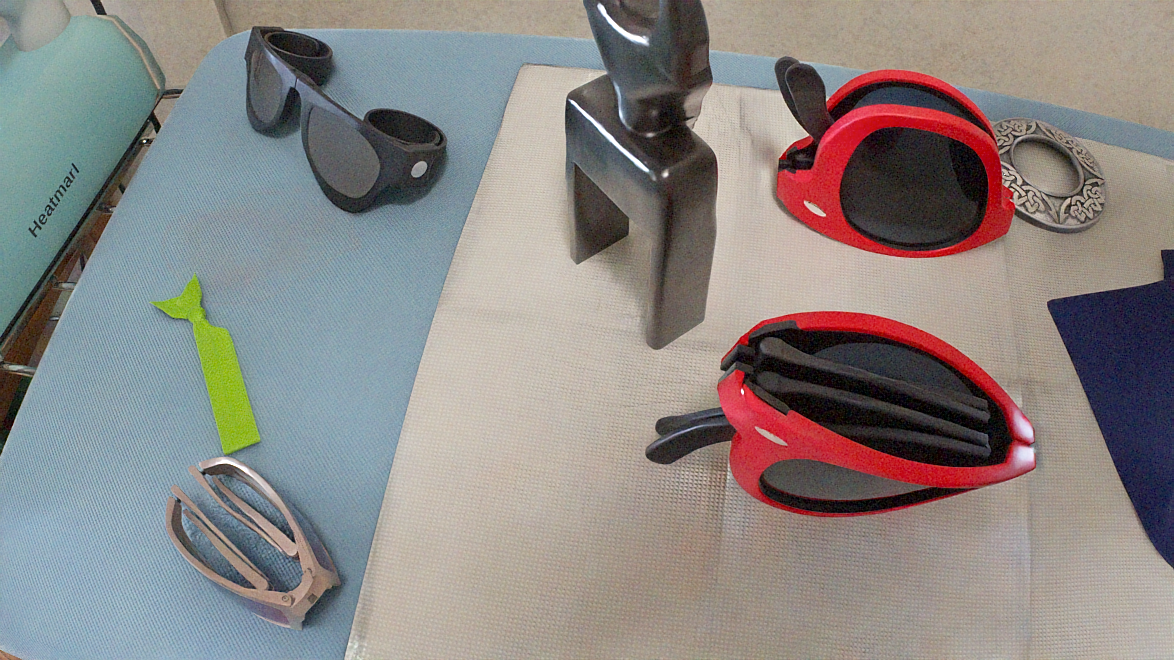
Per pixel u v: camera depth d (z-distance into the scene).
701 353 0.354
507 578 0.305
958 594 0.295
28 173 0.378
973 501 0.315
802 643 0.289
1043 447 0.326
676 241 0.300
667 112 0.278
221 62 0.470
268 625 0.298
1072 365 0.346
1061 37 0.477
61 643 0.290
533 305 0.367
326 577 0.278
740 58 0.455
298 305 0.374
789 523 0.314
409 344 0.362
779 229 0.387
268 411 0.346
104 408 0.348
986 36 0.492
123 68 0.429
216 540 0.283
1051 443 0.326
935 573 0.300
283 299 0.376
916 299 0.366
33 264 0.390
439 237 0.392
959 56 0.510
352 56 0.465
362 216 0.400
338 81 0.454
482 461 0.329
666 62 0.247
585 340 0.358
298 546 0.274
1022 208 0.387
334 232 0.396
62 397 0.351
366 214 0.401
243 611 0.301
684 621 0.295
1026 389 0.340
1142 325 0.354
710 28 0.532
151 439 0.339
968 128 0.328
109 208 0.435
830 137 0.347
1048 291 0.367
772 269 0.376
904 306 0.364
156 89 0.460
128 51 0.432
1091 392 0.337
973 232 0.370
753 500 0.319
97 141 0.419
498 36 0.469
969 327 0.357
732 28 0.529
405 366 0.357
